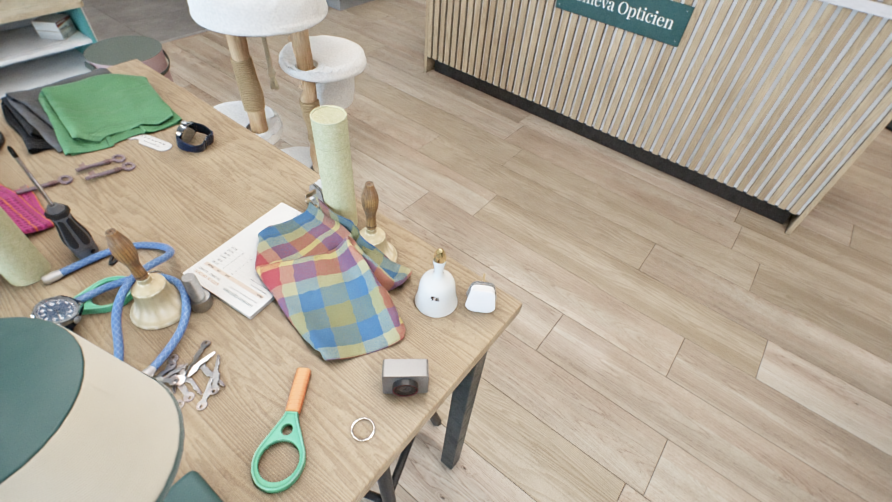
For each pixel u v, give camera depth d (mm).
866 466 1357
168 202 824
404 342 664
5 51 2090
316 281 692
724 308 1737
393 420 583
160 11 3200
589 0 2039
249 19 1344
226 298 682
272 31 1384
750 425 1417
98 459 255
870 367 1604
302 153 2102
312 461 542
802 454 1366
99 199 815
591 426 1374
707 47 1862
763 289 1822
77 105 962
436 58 2770
